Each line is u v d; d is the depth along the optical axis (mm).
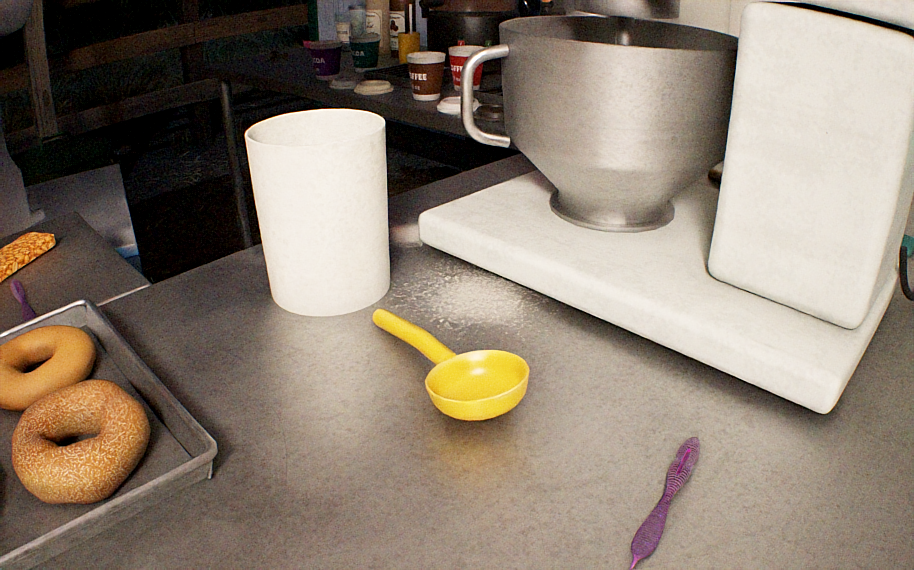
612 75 425
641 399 395
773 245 405
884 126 325
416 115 1289
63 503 299
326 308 477
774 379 377
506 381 397
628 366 425
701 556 287
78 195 921
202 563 281
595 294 455
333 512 315
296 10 4161
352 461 348
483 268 547
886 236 353
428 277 534
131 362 396
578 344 449
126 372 403
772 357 375
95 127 3446
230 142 1976
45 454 291
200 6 8176
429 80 1317
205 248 2717
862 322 387
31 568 259
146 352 435
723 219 426
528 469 344
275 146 418
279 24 4109
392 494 327
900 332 453
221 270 545
